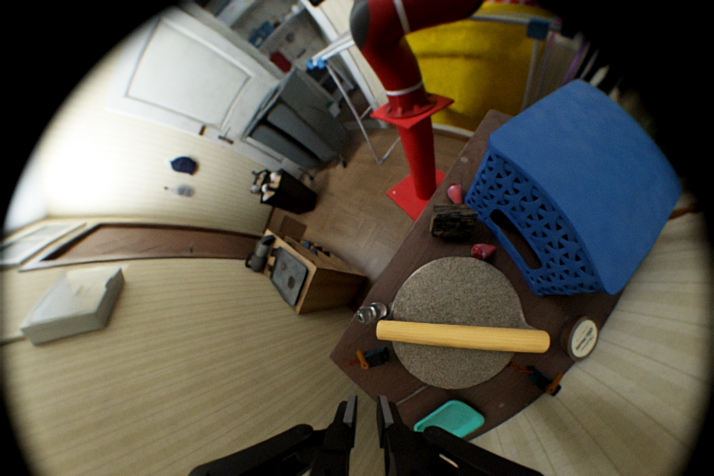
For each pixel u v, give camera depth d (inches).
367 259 41.82
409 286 8.14
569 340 2.89
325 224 46.96
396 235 35.92
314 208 47.98
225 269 25.96
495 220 4.91
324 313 35.62
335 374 22.22
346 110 27.97
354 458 12.24
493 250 5.25
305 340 24.76
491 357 6.11
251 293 25.74
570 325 2.92
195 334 12.33
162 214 18.69
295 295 28.28
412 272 8.20
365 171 34.74
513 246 4.32
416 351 8.57
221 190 33.81
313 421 14.16
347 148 34.77
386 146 28.51
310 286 26.38
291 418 13.09
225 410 9.35
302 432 2.05
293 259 26.87
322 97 22.00
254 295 25.86
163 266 13.30
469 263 6.10
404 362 9.11
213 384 10.31
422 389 8.92
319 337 27.50
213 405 8.83
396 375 10.02
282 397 14.56
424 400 9.17
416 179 22.02
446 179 5.58
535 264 4.17
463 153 4.32
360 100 23.23
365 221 39.39
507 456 3.80
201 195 28.19
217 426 7.68
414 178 22.16
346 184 39.24
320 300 32.54
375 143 29.64
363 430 16.09
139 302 7.15
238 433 8.53
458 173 5.06
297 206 43.25
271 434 10.43
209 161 20.60
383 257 39.24
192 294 15.57
